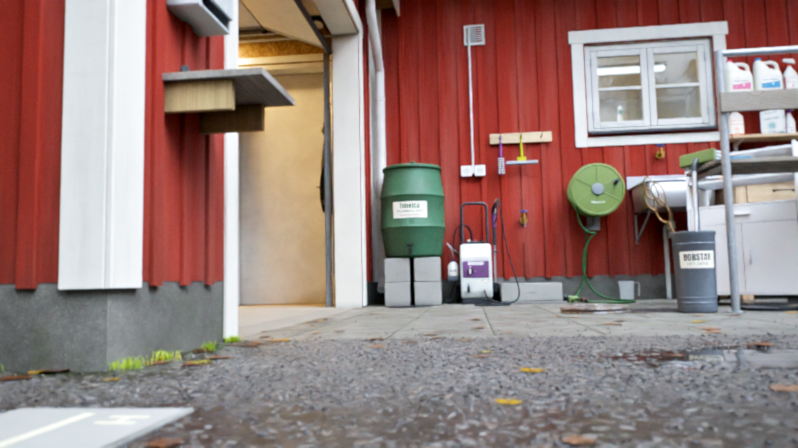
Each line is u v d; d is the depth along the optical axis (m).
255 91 1.753
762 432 0.723
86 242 1.392
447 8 5.280
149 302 1.571
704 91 5.001
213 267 1.929
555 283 4.535
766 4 4.968
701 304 3.004
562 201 5.036
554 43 5.151
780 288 3.526
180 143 1.764
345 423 0.817
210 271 1.906
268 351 1.713
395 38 5.310
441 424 0.799
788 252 3.508
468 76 5.210
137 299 1.515
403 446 0.697
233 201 2.110
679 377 1.108
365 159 4.915
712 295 3.012
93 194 1.400
